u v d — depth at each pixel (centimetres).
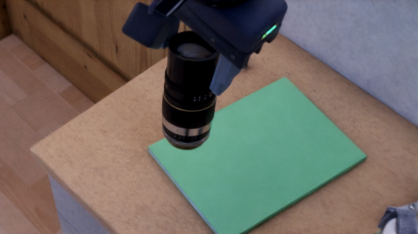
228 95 98.3
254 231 84.3
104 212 85.2
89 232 96.6
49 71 214.7
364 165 91.3
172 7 47.3
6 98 207.0
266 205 85.6
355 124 95.8
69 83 211.8
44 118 202.6
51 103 206.4
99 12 172.4
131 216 85.0
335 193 88.3
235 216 84.4
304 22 102.1
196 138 67.1
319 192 88.3
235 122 93.9
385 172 90.7
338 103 98.1
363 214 86.4
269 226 84.9
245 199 86.0
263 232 84.3
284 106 96.0
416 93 93.2
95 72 193.1
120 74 184.4
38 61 217.3
